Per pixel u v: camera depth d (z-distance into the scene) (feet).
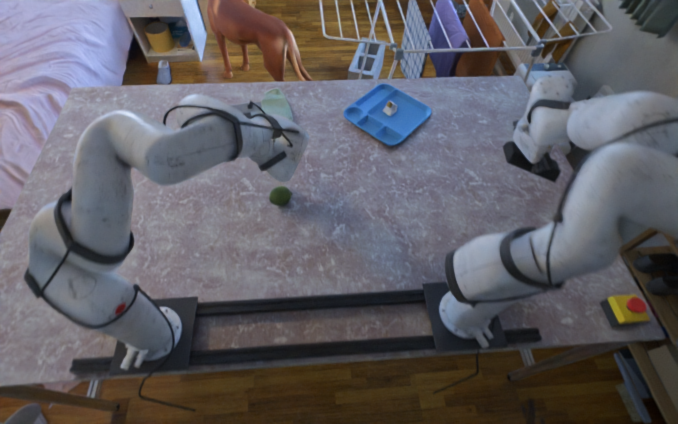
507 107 4.604
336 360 2.897
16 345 2.903
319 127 4.330
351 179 3.908
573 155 7.734
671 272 5.260
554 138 2.353
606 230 1.370
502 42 5.074
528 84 6.824
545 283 1.816
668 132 1.476
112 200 1.806
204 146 1.842
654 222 1.376
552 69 6.983
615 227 1.381
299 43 10.021
